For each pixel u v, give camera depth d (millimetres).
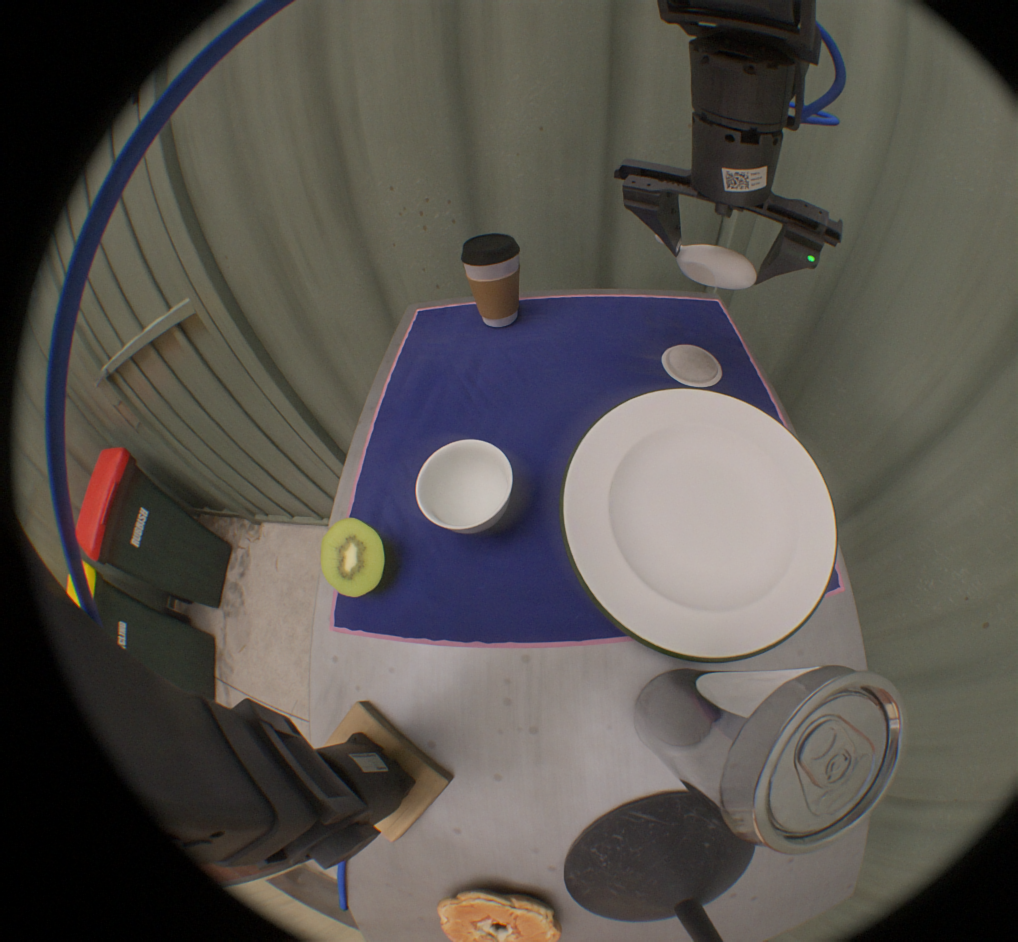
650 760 166
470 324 413
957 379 154
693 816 124
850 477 301
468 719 182
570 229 437
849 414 278
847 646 198
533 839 128
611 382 354
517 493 282
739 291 472
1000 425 105
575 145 332
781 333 405
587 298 445
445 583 238
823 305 316
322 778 71
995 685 60
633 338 396
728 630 195
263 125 185
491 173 370
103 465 413
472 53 215
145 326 331
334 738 148
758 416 290
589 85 260
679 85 253
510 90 259
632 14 176
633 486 274
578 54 222
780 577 217
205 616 929
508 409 333
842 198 231
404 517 267
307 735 758
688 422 294
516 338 395
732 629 195
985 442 120
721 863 85
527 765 165
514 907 73
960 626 128
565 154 342
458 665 205
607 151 355
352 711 164
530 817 140
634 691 197
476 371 363
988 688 66
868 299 226
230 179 226
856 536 266
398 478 288
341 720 166
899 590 198
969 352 137
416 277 473
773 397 349
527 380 355
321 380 620
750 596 214
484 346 387
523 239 445
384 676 193
